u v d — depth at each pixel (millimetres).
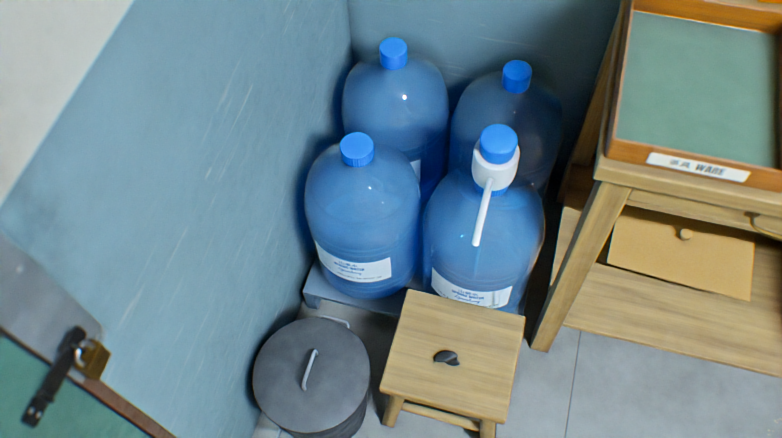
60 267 787
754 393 1706
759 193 1006
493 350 1468
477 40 1648
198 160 1069
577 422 1682
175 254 1063
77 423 887
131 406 1026
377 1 1628
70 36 717
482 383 1432
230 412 1485
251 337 1512
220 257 1241
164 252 1027
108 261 883
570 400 1709
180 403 1210
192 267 1134
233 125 1169
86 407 900
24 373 759
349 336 1525
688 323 1592
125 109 845
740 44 1147
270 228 1475
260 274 1477
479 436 1671
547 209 1988
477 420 1691
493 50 1662
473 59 1706
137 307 983
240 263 1346
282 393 1459
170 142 971
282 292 1666
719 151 1040
